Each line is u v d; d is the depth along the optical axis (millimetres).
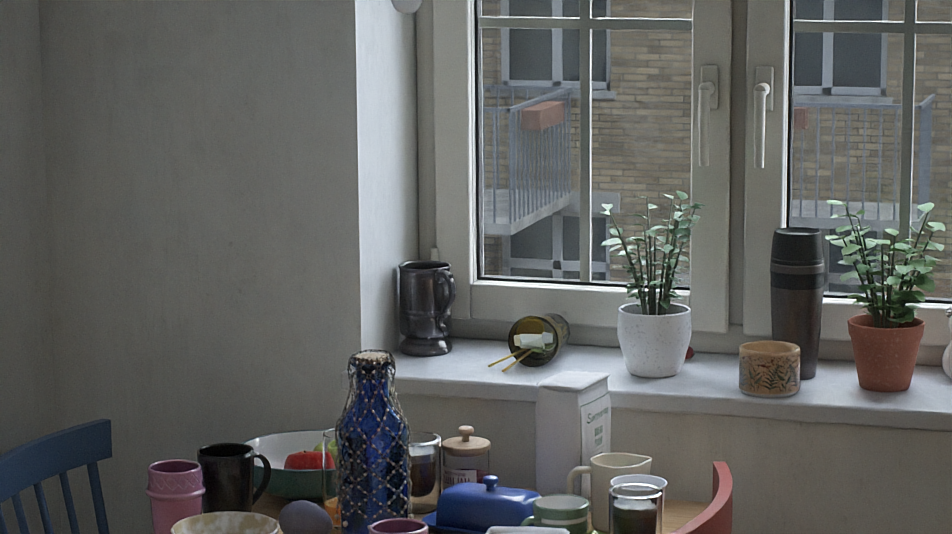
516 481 3412
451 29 3580
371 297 3488
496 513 3088
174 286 3540
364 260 3450
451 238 3642
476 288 3644
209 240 3506
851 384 3335
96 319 3595
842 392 3285
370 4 3423
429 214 3671
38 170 3554
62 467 3316
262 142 3448
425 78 3632
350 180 3413
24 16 3489
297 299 3476
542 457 3208
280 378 3509
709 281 3517
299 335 3486
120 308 3578
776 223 3467
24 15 3488
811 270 3328
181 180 3504
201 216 3504
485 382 3375
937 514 3213
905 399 3238
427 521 3150
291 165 3440
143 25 3478
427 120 3643
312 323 3475
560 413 3183
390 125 3535
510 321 3640
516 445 3402
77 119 3543
